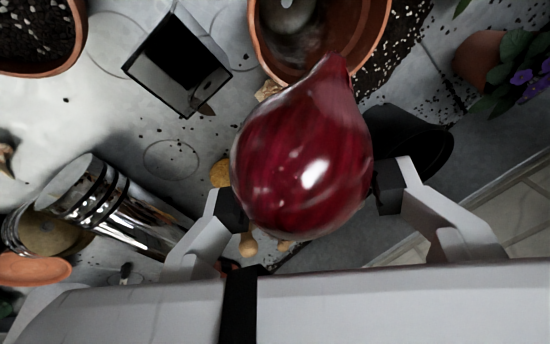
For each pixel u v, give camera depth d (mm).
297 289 67
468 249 68
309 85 87
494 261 59
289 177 75
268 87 343
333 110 79
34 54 209
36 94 302
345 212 84
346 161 77
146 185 433
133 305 78
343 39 262
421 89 435
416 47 378
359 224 604
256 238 628
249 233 517
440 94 453
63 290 550
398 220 535
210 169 433
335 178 76
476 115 490
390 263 538
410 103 450
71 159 368
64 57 213
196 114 367
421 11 342
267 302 67
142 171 412
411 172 90
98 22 269
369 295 61
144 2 267
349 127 79
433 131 392
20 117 315
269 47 255
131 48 292
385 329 56
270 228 87
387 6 216
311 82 88
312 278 68
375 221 575
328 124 77
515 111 445
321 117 77
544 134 407
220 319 68
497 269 57
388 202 94
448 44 388
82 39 197
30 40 201
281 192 77
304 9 302
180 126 374
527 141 419
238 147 87
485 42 359
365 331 56
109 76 306
